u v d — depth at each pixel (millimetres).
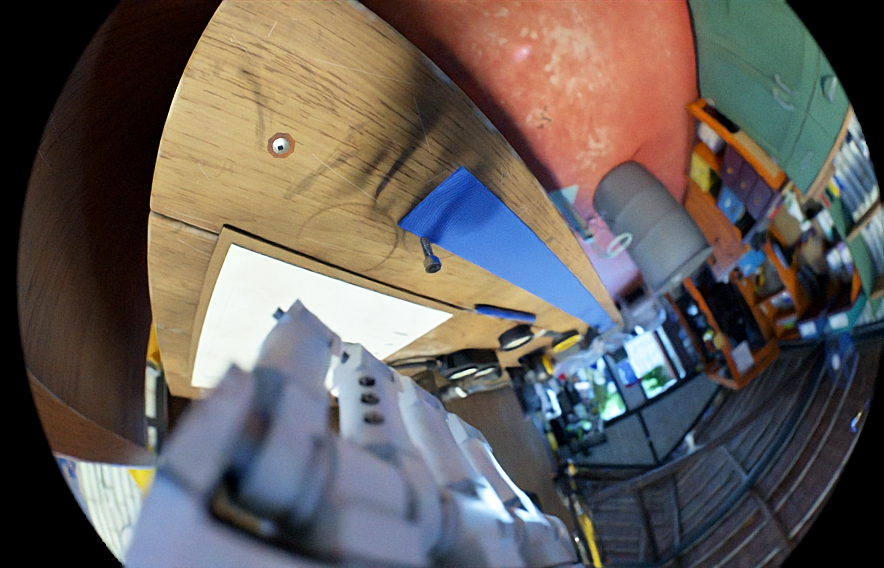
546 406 2958
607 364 4129
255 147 86
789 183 557
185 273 116
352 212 138
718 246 1687
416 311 246
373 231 155
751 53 300
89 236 56
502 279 258
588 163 1294
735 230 1279
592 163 1301
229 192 96
